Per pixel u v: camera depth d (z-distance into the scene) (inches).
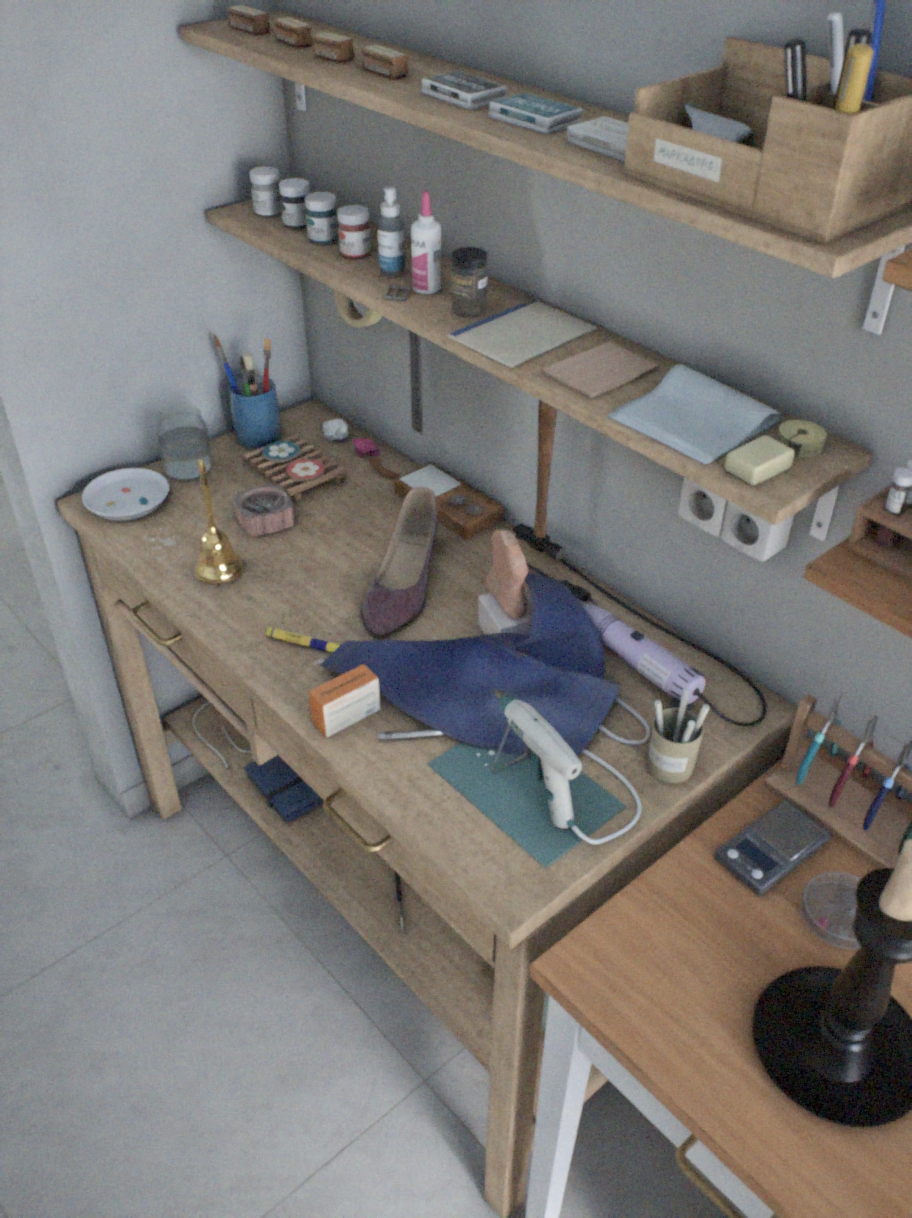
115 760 82.83
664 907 46.22
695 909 46.15
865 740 46.99
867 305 42.16
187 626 58.76
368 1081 70.33
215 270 67.85
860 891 35.89
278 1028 73.08
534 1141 54.50
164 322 67.26
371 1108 69.00
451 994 65.63
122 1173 65.90
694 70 43.49
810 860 48.12
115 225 62.12
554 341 51.75
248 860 83.53
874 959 36.88
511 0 48.98
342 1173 65.97
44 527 68.73
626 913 45.98
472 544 64.42
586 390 48.00
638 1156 66.83
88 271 62.40
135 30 57.60
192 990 75.18
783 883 47.18
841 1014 38.87
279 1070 70.86
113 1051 71.79
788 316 45.07
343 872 72.35
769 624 53.40
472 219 57.15
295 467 68.93
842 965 44.16
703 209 38.29
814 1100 39.71
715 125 39.83
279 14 60.74
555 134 44.65
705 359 49.35
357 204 64.17
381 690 53.74
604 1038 41.86
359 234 58.59
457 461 67.69
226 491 68.53
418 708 53.23
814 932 45.24
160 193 62.98
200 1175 65.84
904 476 39.35
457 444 66.91
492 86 47.78
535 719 46.98
